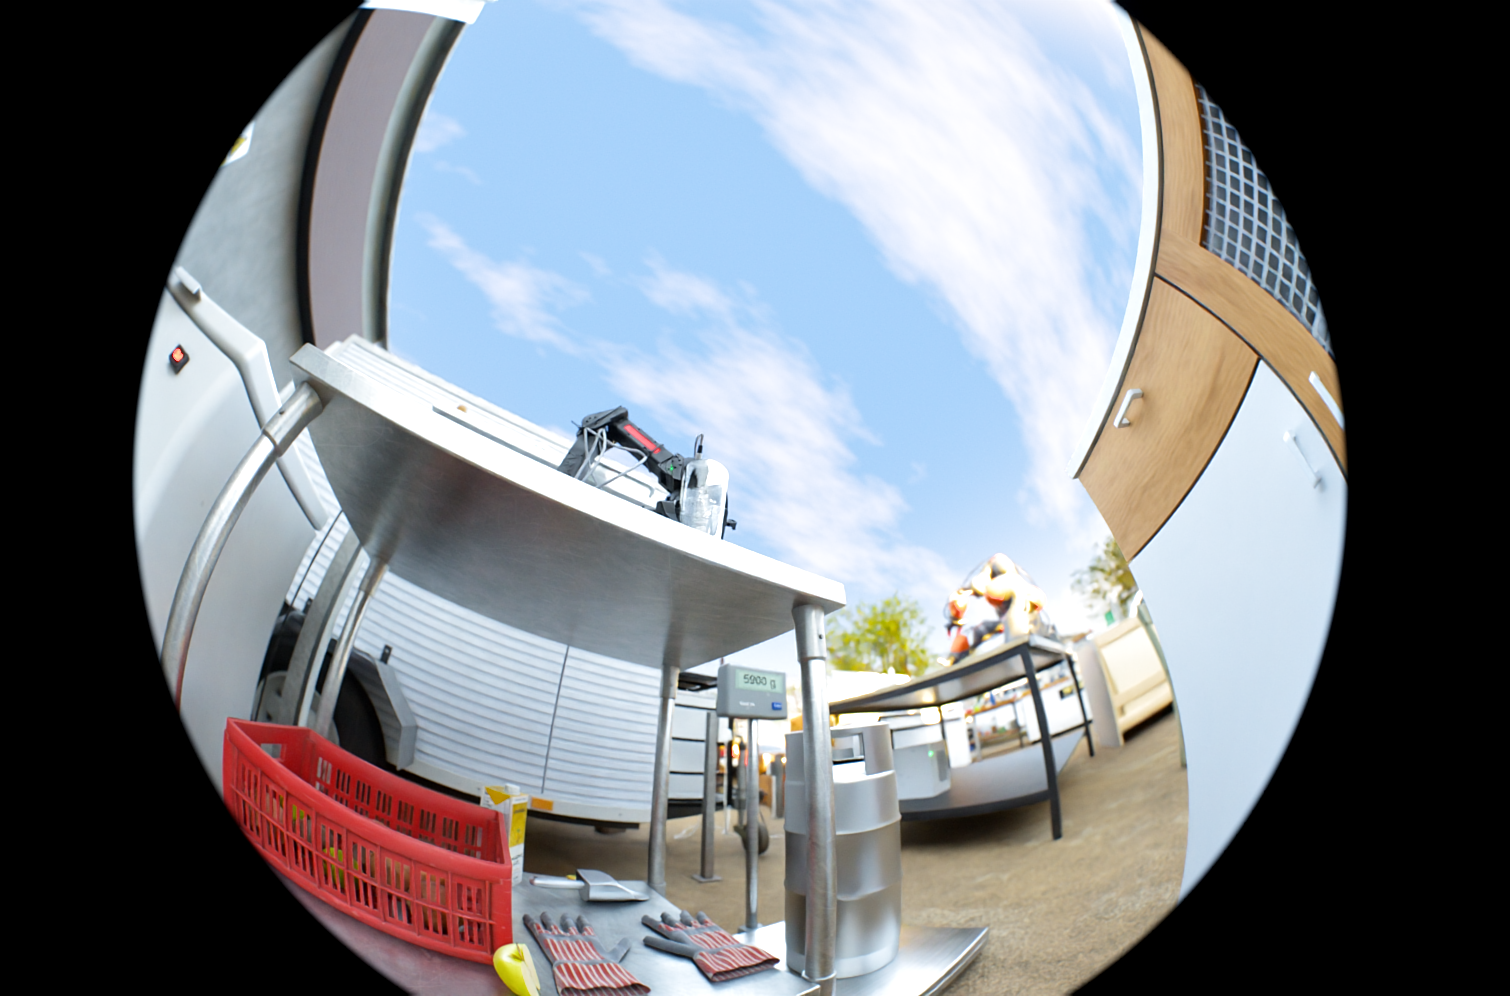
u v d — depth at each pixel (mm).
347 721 374
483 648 874
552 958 110
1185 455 168
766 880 831
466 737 677
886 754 525
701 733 1442
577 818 834
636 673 1147
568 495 349
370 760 366
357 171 784
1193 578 153
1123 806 376
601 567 434
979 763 1831
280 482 274
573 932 181
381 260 2063
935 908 399
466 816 303
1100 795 581
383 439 266
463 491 327
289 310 962
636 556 409
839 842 397
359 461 290
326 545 639
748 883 521
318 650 337
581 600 523
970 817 1137
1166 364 175
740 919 518
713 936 234
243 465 111
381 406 248
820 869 253
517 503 340
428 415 284
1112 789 556
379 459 288
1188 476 166
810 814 312
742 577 441
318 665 321
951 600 2030
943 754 1419
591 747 893
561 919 213
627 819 784
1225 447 110
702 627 585
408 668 674
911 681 1389
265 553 238
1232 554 100
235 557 151
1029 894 264
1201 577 141
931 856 794
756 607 514
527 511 350
